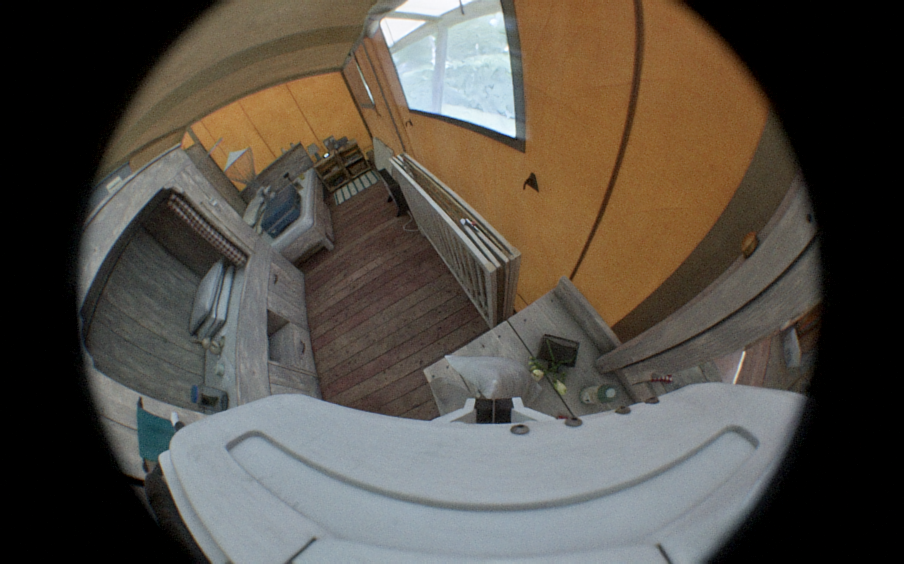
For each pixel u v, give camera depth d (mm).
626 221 350
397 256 1981
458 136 793
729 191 93
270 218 1641
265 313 1270
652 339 246
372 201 2591
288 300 1665
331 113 2347
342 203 2792
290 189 1867
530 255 866
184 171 527
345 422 59
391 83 949
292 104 1845
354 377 1487
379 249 2086
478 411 93
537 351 537
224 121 1246
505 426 59
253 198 2364
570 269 654
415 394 1350
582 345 512
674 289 287
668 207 231
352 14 358
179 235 834
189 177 595
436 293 1697
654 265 325
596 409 421
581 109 273
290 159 2490
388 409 1327
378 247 2104
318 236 2022
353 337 1660
